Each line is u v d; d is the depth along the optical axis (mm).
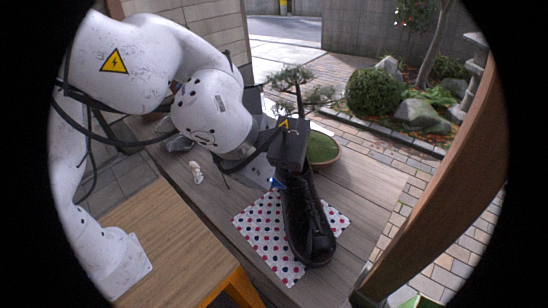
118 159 1878
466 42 2519
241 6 2198
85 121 2603
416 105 1857
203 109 213
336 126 2050
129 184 1611
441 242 412
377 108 2037
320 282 382
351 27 3624
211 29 2057
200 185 600
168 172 651
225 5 2055
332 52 4064
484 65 1494
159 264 411
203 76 234
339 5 3541
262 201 541
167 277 390
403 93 2304
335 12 3664
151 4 1541
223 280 395
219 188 587
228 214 518
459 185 327
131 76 172
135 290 365
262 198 548
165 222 495
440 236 407
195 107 212
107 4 1227
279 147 258
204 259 420
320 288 373
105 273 322
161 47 196
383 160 1636
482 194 301
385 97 1960
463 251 1000
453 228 374
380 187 549
